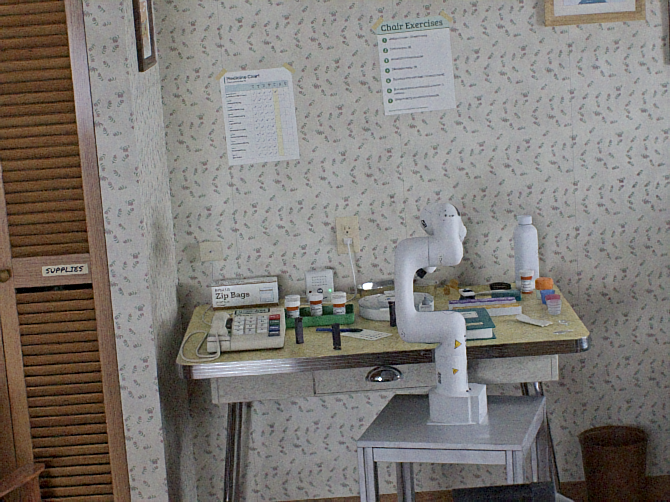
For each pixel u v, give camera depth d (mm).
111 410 4125
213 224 4712
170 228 4641
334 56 4620
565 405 4831
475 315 4207
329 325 4349
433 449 3820
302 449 4849
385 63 4625
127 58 3920
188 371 4034
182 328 4772
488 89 4643
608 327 4785
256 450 4849
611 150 4682
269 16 4596
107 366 4102
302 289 4753
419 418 4017
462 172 4690
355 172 4686
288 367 4033
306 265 4739
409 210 4710
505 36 4614
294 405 4822
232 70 4625
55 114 3979
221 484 4868
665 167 4693
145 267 4022
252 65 4623
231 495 4199
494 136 4670
